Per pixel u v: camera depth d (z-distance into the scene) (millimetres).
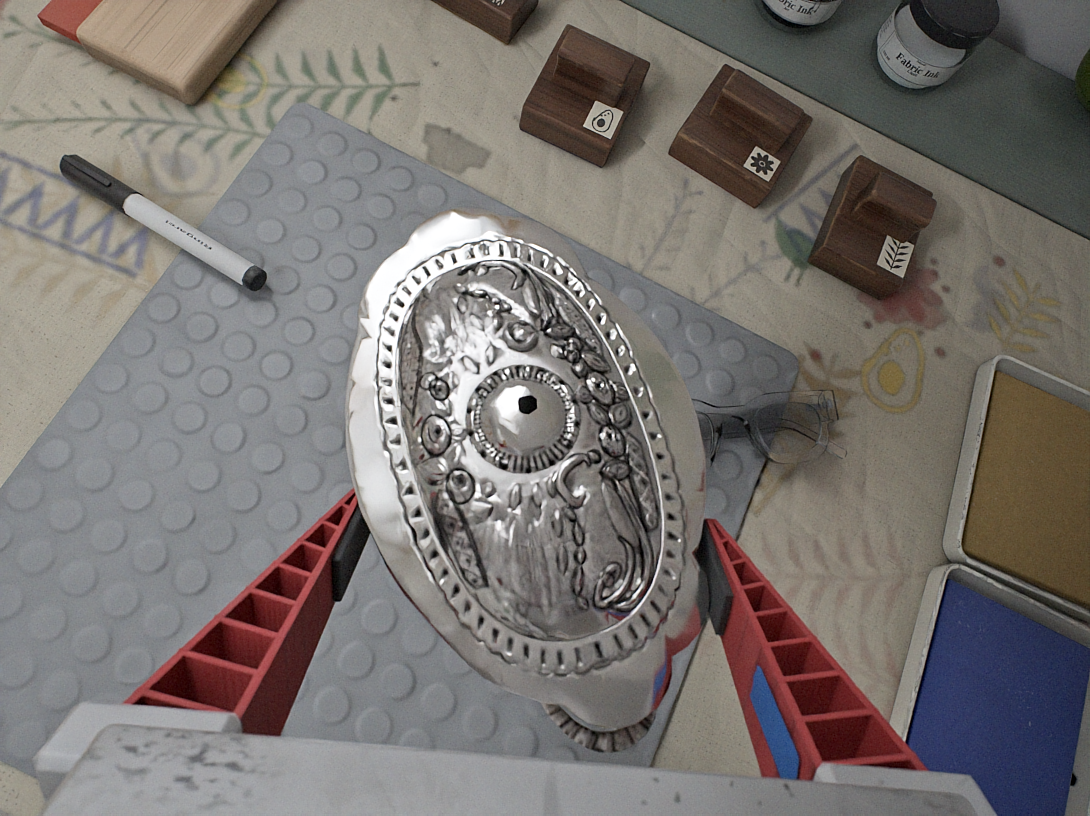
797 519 425
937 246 499
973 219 511
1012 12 568
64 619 346
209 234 412
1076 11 548
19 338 383
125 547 359
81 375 383
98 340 390
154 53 419
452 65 477
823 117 515
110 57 422
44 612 345
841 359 461
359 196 434
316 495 381
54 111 423
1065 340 494
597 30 505
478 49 484
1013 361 461
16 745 328
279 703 125
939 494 445
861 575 422
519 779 80
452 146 459
